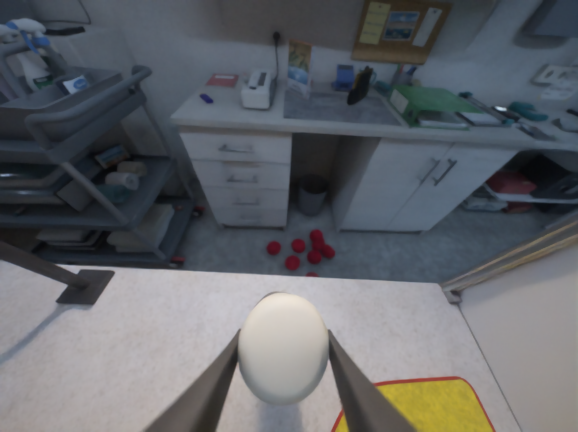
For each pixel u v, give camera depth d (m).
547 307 0.247
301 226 1.486
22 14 0.830
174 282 0.364
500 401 0.284
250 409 0.261
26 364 0.275
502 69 1.119
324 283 0.382
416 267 1.321
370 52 1.041
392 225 1.359
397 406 0.271
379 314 0.351
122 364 0.282
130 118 1.052
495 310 0.306
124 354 0.290
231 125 0.767
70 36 0.755
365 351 0.313
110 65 0.922
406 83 1.082
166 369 0.282
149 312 0.328
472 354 0.320
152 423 0.059
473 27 0.978
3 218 0.799
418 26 0.962
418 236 1.500
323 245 1.270
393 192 1.098
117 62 0.959
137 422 0.247
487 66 1.107
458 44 1.030
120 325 0.313
